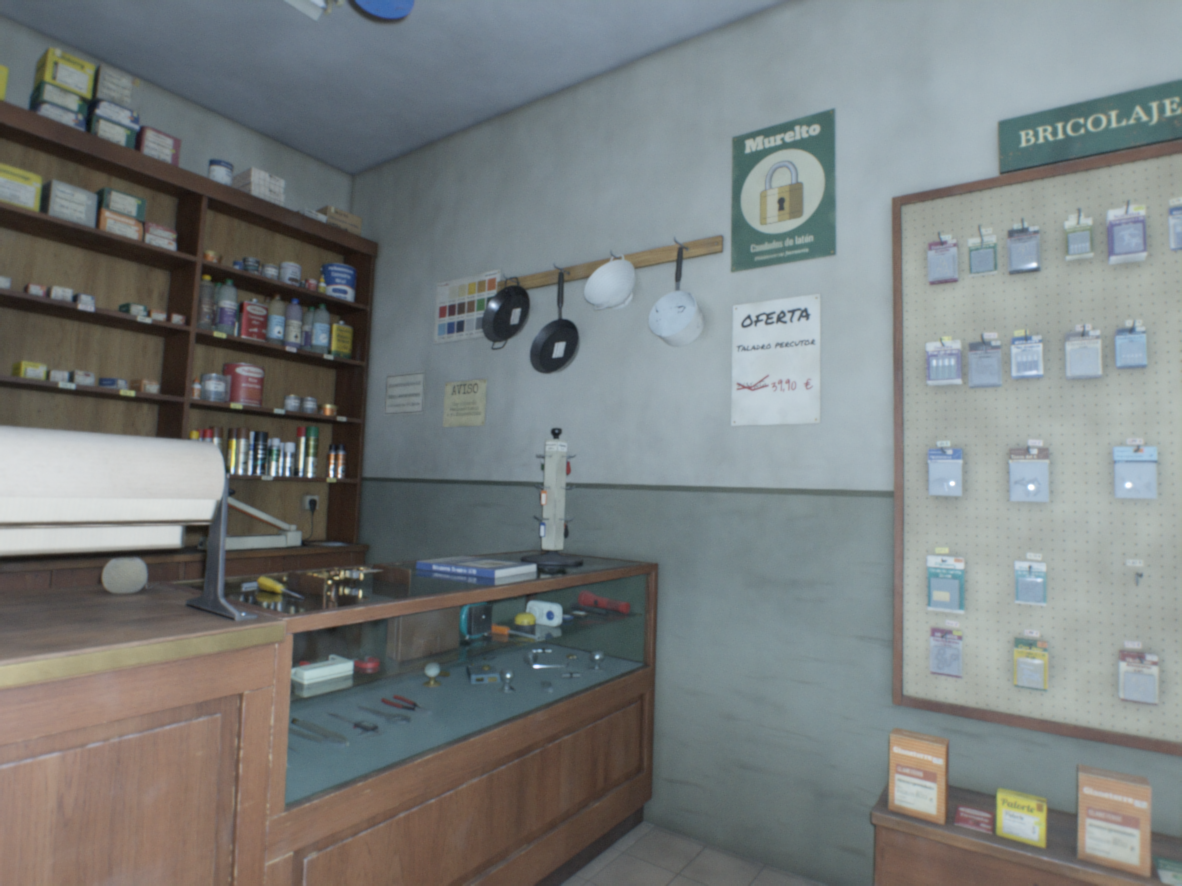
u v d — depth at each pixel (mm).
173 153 2672
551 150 2813
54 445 971
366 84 2800
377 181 3522
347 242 3305
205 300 2781
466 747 1561
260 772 1147
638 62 2586
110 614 1157
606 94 2666
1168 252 1571
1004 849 1445
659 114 2508
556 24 2400
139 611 1195
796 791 2012
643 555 2393
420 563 1967
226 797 1114
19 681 853
